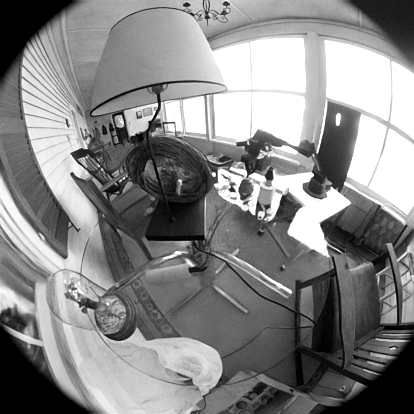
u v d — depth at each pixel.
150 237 0.486
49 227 0.376
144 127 5.829
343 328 0.204
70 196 0.926
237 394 0.187
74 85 1.480
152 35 0.101
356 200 0.954
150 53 0.120
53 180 0.620
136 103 0.379
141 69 0.130
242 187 0.693
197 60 0.159
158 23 0.088
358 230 1.011
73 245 0.625
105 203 0.666
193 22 0.119
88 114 5.009
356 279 0.420
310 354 0.295
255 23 0.581
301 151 0.548
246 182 0.674
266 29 0.592
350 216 1.059
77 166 1.524
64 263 0.399
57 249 0.369
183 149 0.375
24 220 0.200
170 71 0.146
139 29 0.086
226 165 1.914
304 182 0.878
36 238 0.254
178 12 0.086
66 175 0.952
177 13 0.086
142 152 0.385
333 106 0.745
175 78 0.155
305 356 0.379
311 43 0.434
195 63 0.159
